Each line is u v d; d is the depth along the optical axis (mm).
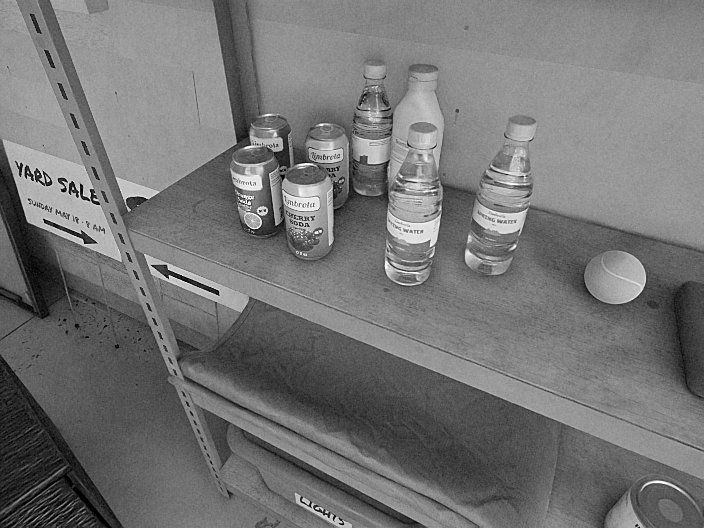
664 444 448
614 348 523
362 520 927
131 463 1378
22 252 1660
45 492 883
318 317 595
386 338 554
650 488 708
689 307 531
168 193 768
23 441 930
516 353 517
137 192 1271
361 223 706
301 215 581
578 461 856
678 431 446
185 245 662
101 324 1800
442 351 521
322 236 609
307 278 610
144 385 1588
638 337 536
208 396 911
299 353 1033
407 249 558
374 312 564
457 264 634
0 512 827
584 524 773
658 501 692
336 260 639
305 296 586
